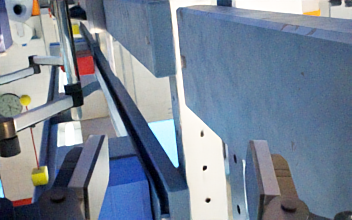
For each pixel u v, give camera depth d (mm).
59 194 146
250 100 278
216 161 679
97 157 169
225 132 337
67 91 1102
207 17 336
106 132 2042
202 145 668
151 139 857
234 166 434
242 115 296
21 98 1391
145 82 6704
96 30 1234
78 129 2043
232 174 445
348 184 186
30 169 6644
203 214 695
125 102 1141
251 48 263
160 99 6814
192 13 375
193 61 395
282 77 229
